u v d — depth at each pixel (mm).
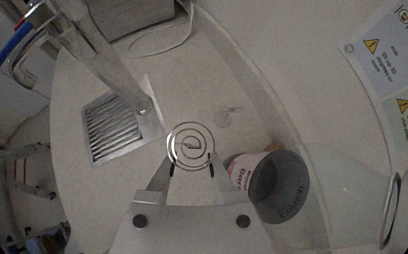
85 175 224
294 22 126
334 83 116
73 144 240
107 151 246
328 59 110
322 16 88
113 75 141
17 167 788
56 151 228
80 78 293
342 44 84
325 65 118
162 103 285
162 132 266
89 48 90
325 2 74
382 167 69
